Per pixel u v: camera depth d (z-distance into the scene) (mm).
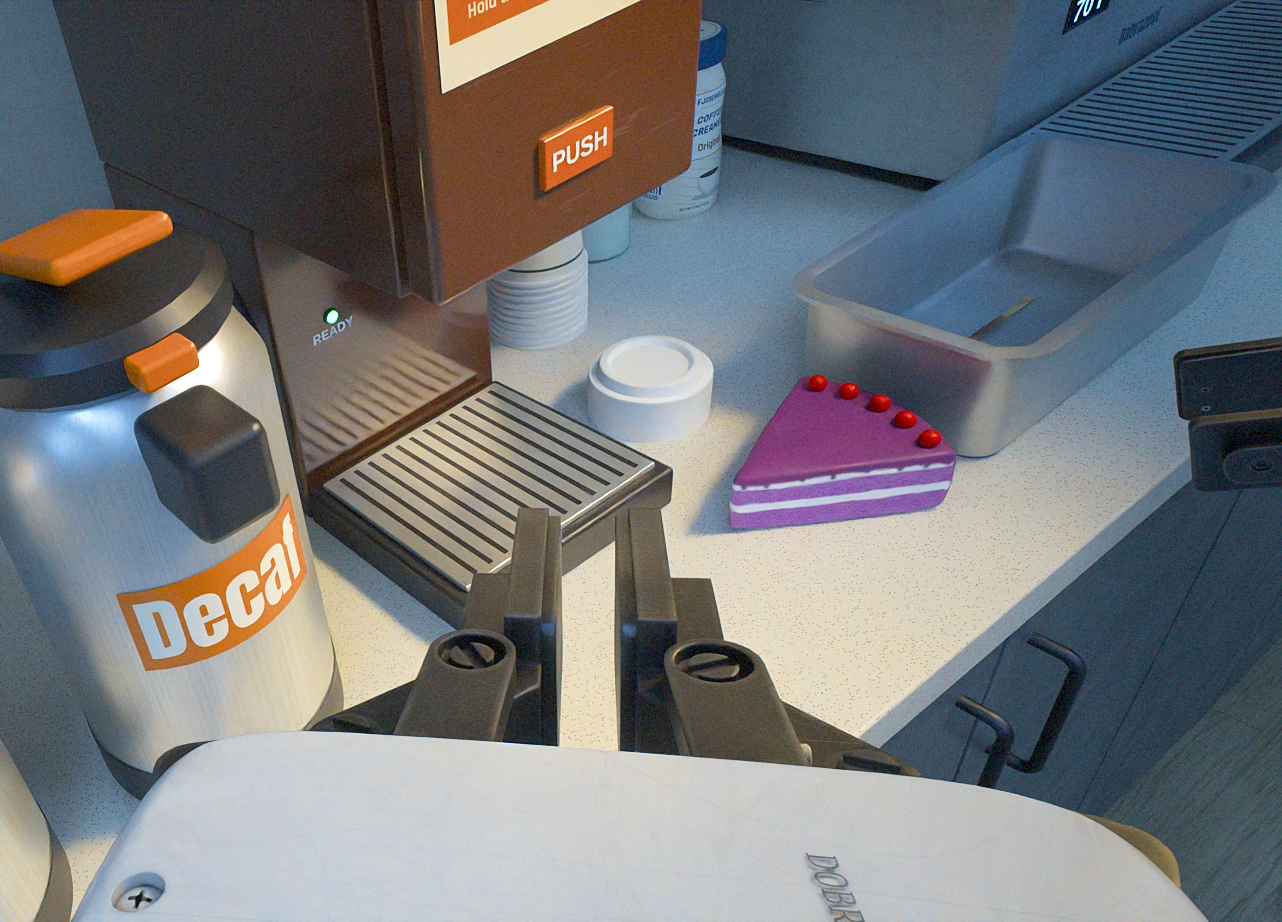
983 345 686
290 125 582
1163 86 939
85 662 585
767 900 89
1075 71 950
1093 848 93
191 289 480
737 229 1049
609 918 89
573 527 729
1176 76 947
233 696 590
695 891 91
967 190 849
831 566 699
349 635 743
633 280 1018
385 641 732
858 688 624
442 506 767
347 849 102
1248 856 1332
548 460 781
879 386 770
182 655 560
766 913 87
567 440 794
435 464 806
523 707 147
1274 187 749
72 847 657
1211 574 987
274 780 115
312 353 764
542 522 176
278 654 594
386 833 103
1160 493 710
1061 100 960
